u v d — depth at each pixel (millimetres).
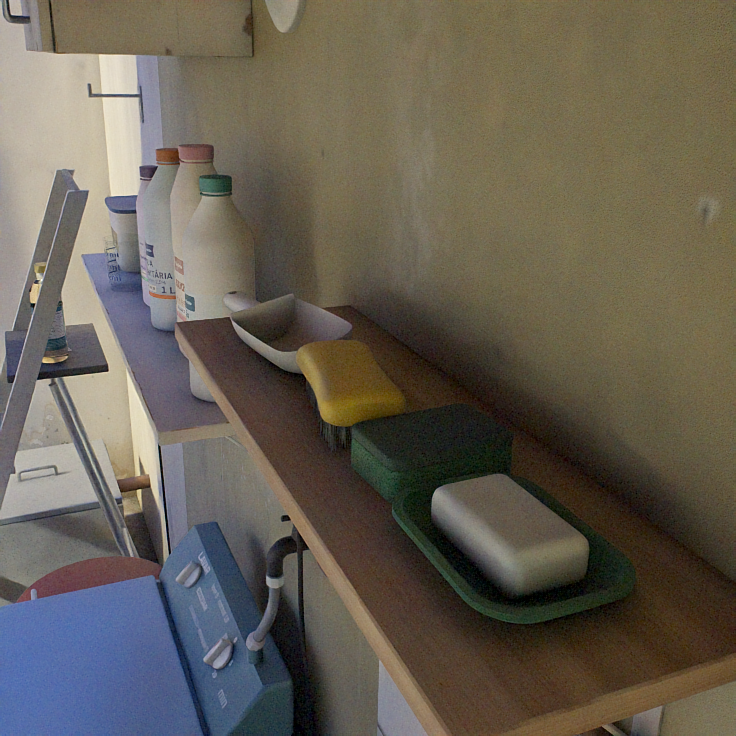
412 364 772
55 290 2044
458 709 365
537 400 621
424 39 716
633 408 522
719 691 482
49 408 3266
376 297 881
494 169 638
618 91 500
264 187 1219
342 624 1125
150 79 2004
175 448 2350
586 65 525
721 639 413
